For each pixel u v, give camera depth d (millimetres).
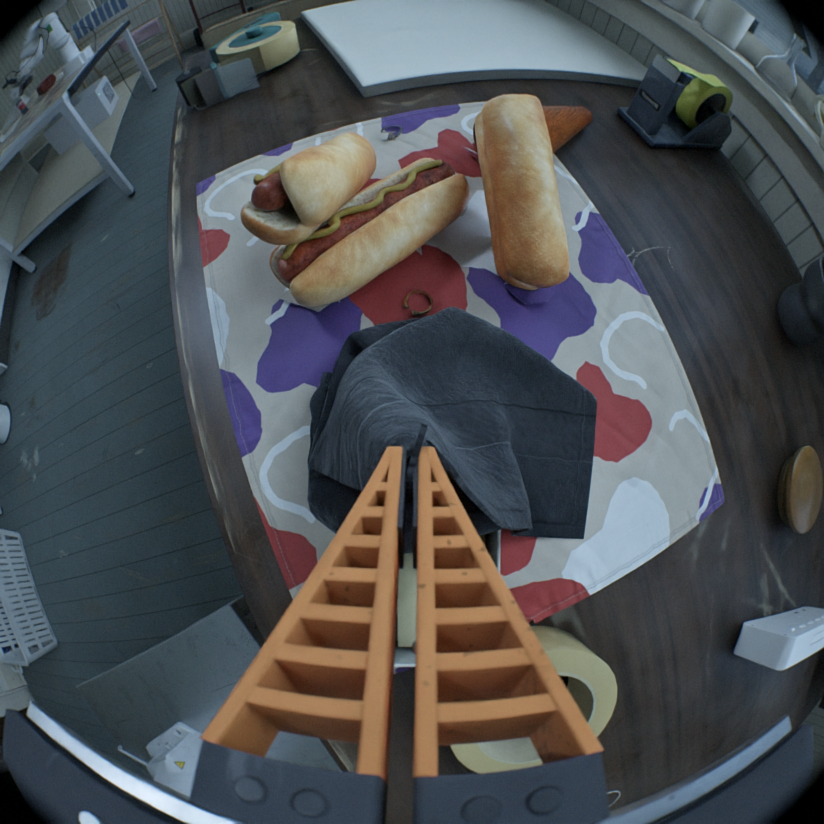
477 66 317
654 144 310
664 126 317
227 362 264
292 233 195
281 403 259
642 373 265
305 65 343
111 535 930
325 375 252
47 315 1078
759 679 204
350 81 331
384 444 123
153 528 941
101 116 1011
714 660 217
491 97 326
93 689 346
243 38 295
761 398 264
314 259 235
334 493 213
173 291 277
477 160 295
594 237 287
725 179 322
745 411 261
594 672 180
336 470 179
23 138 494
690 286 283
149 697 356
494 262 257
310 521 244
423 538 72
